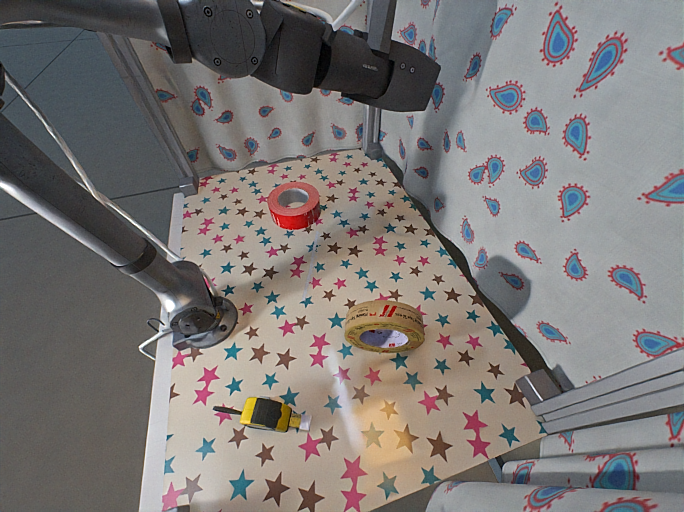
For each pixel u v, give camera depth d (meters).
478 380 0.476
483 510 0.236
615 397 0.320
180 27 0.226
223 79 0.700
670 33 0.242
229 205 0.764
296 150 0.883
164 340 0.531
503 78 0.414
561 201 0.373
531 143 0.412
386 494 0.386
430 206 0.717
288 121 0.812
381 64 0.378
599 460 0.249
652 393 0.275
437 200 0.667
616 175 0.310
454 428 0.433
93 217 0.299
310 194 0.712
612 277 0.351
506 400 0.456
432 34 0.528
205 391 0.471
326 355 0.506
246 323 0.547
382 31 0.345
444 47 0.507
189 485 0.395
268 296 0.584
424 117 0.615
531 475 0.331
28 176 0.247
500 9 0.397
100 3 0.205
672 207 0.277
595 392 0.333
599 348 0.388
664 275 0.302
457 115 0.541
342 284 0.600
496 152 0.473
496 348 0.509
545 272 0.434
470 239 0.608
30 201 0.259
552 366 0.477
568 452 0.357
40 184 0.255
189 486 0.394
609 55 0.292
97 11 0.207
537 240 0.425
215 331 0.517
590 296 0.385
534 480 0.323
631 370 0.288
